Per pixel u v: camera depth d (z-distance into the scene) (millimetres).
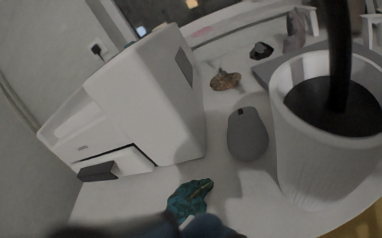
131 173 265
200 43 525
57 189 890
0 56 504
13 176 561
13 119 690
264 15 430
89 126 210
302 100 101
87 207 277
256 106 274
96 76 156
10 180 523
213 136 274
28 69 609
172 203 201
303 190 89
